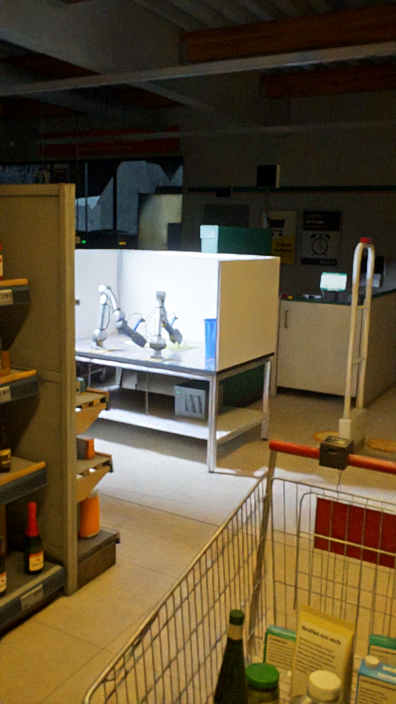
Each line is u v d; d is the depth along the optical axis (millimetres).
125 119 9399
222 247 5393
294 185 10307
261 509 3866
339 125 8507
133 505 3869
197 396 4823
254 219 10728
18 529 3012
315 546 1723
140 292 5619
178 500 3961
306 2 6517
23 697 2261
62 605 2820
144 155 11590
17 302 2651
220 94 8232
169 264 5428
